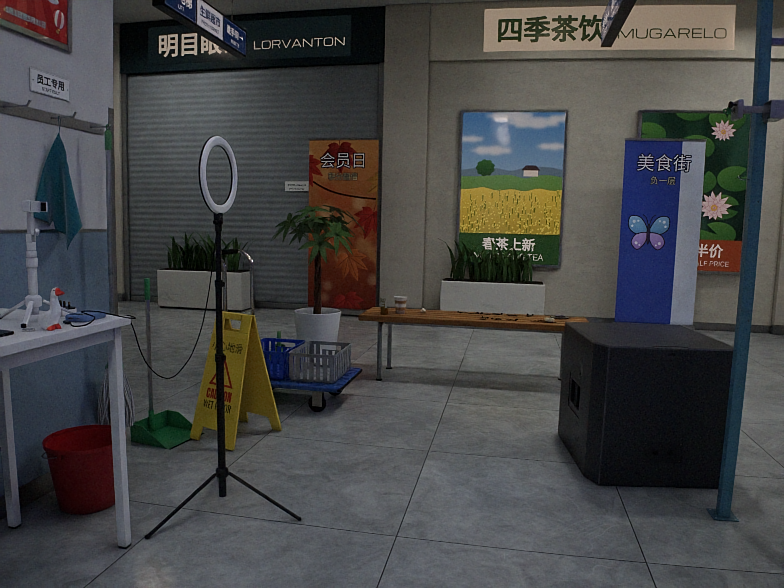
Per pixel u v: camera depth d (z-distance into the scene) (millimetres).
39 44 2049
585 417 2491
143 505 2135
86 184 2343
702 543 1942
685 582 1718
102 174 2435
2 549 1791
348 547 1901
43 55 2072
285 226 3985
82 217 2331
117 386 1772
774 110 1862
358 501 2229
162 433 2878
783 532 2007
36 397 2127
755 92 1959
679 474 2370
